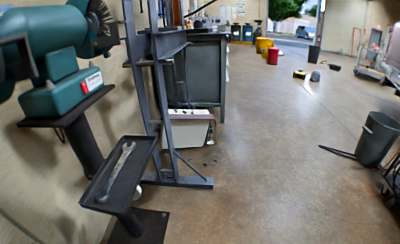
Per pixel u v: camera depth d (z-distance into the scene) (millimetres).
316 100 2269
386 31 6526
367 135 1077
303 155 1338
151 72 1620
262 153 1400
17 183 388
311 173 1165
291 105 2133
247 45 7759
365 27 6855
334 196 963
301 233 802
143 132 1500
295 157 1328
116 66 1011
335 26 7311
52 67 310
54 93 294
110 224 907
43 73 307
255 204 1008
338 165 1194
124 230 858
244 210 980
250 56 5111
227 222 922
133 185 489
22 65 194
